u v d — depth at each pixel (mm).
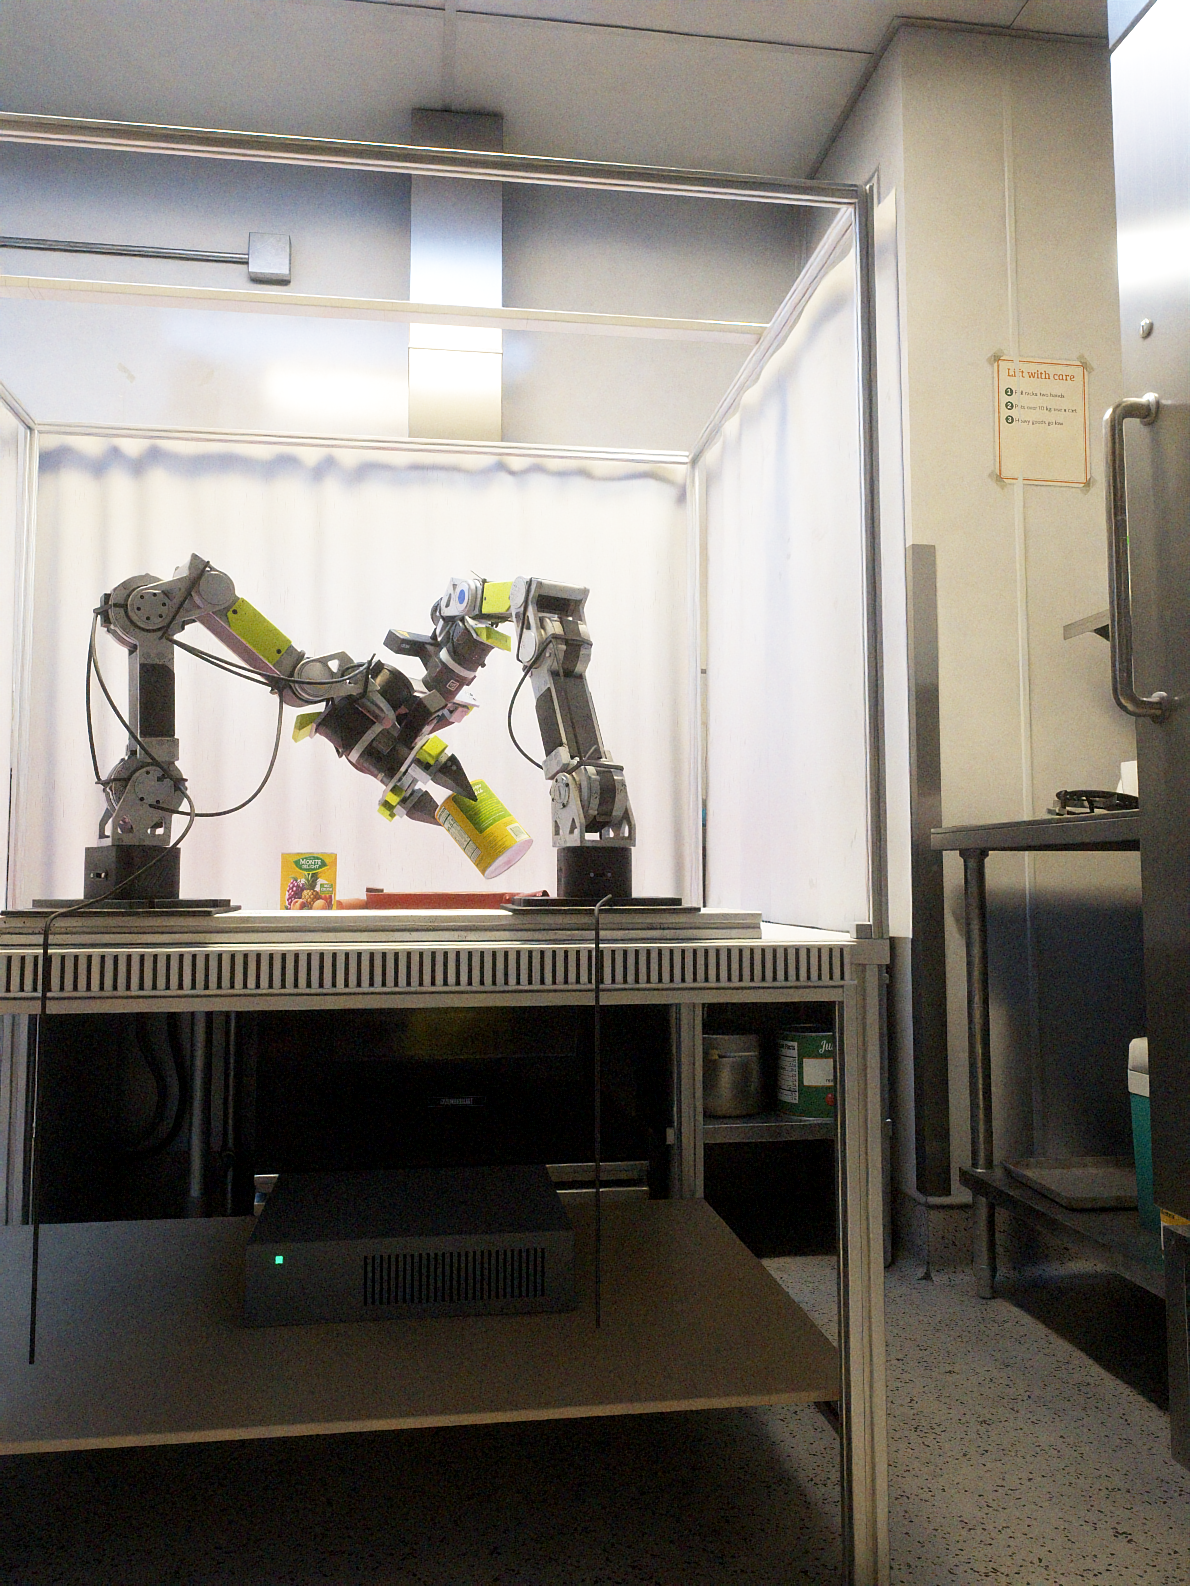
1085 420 2566
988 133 2587
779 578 1800
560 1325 1515
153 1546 1428
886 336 1411
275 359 2989
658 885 2220
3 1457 1649
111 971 1174
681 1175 2117
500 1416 1270
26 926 1206
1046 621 2518
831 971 1279
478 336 2827
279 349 2992
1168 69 1388
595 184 1352
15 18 2561
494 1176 1858
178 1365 1392
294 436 2153
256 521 2171
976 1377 1908
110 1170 2704
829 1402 1375
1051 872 2476
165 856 1203
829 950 1280
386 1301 1533
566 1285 1566
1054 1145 2432
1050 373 2562
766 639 1866
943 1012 2418
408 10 2533
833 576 1563
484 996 1262
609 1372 1370
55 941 1208
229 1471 1609
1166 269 1388
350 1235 1552
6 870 2028
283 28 2592
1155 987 1395
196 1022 2326
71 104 2845
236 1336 1480
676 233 3168
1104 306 2595
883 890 1322
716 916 1306
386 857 2146
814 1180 3021
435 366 2806
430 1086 2282
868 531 1352
